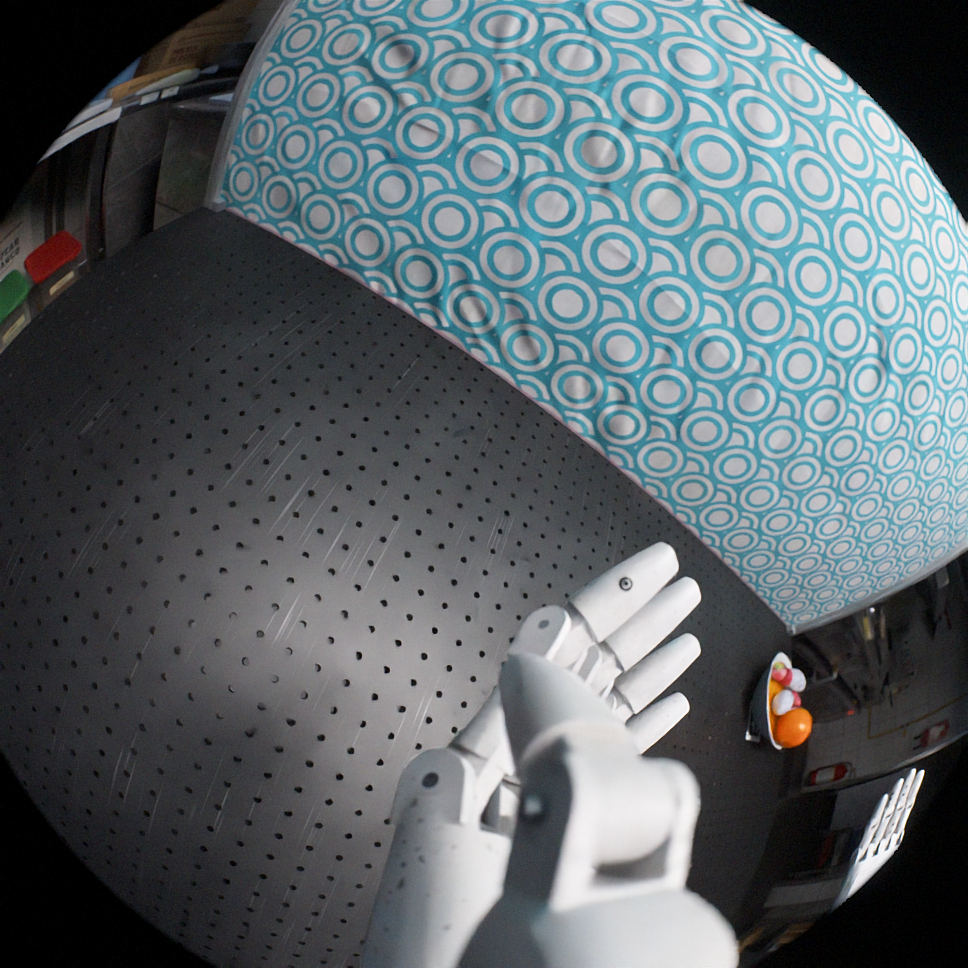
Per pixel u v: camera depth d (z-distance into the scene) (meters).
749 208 0.247
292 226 0.414
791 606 0.677
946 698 0.810
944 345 0.183
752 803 0.422
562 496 0.480
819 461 0.418
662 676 0.101
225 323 0.337
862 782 1.858
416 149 0.309
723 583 0.616
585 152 0.271
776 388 0.380
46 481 0.171
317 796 0.207
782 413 0.399
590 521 0.487
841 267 0.232
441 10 0.150
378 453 0.372
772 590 0.659
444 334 0.496
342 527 0.322
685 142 0.224
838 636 0.991
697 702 0.452
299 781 0.207
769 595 0.675
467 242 0.389
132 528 0.218
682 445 0.501
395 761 0.252
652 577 0.089
